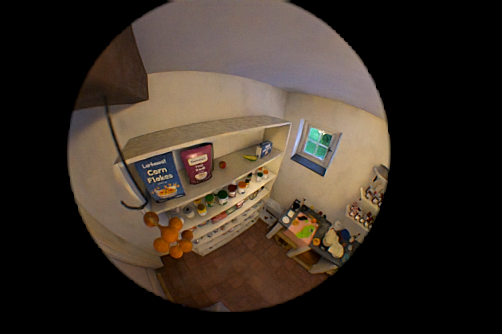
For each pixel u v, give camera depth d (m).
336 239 0.623
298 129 1.259
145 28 0.074
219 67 0.490
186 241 0.292
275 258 1.176
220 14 0.091
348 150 0.723
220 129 0.553
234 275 0.967
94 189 0.334
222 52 0.291
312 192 1.237
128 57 0.086
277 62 0.333
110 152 0.395
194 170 0.588
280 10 0.058
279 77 0.587
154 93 0.458
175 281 0.723
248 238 1.622
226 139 0.927
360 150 0.583
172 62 0.326
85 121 0.217
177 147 0.385
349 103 0.543
